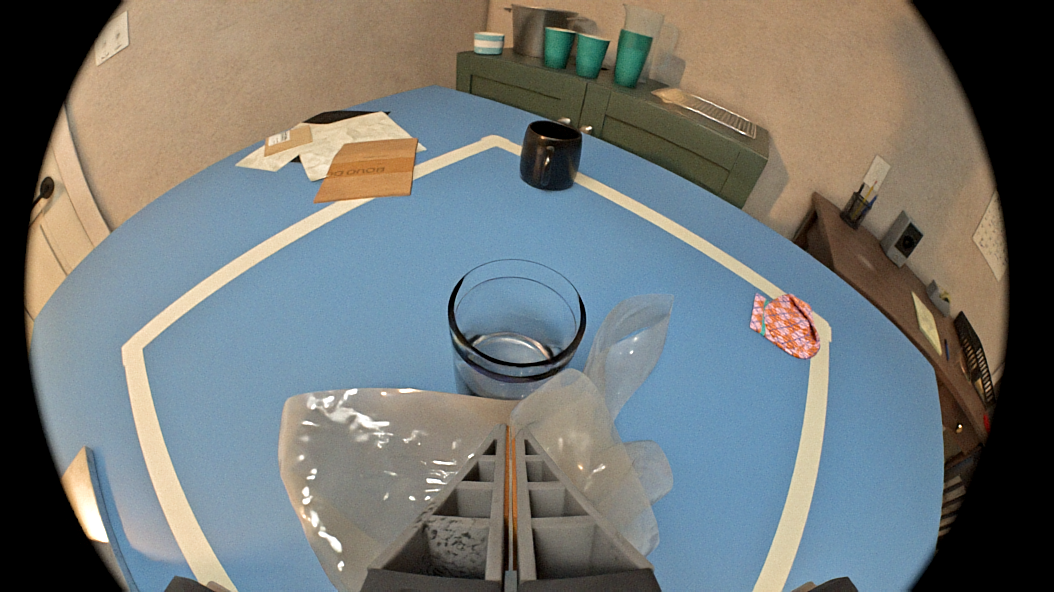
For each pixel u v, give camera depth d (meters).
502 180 0.503
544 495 0.076
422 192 0.461
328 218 0.404
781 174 0.907
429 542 0.060
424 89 0.838
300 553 0.163
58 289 0.225
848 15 0.420
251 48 0.607
